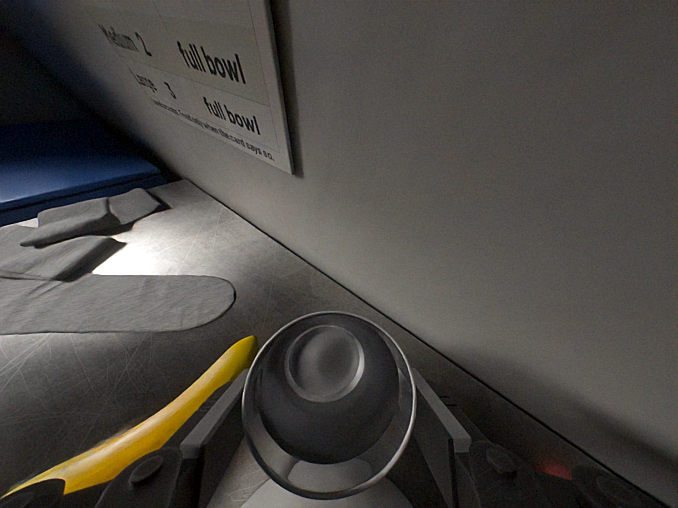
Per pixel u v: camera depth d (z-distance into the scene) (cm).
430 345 19.8
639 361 7.0
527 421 16.0
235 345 16.2
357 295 23.0
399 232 10.0
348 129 7.5
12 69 44.1
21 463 12.3
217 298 20.6
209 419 5.4
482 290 9.3
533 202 5.5
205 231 27.3
